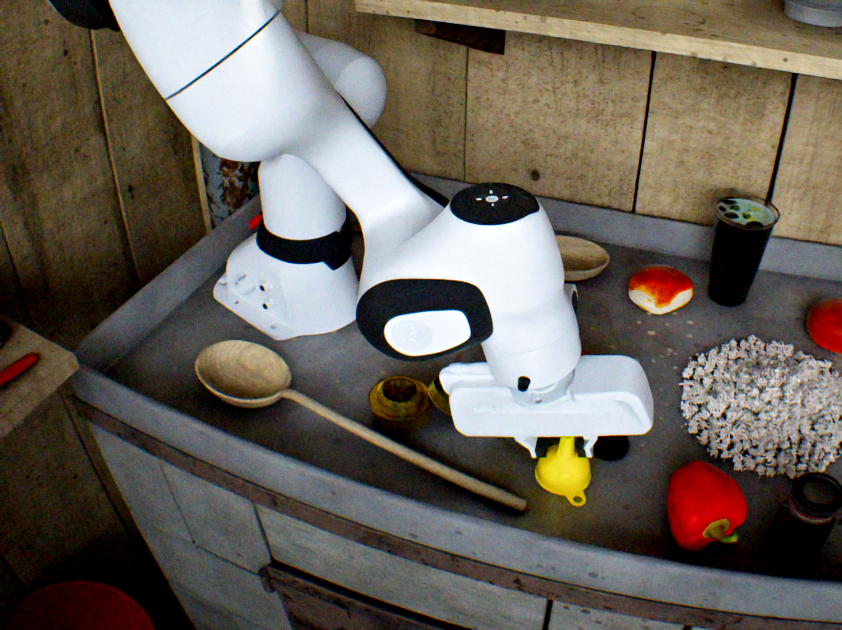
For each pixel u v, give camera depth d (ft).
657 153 3.679
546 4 2.628
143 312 2.740
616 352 2.996
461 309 1.802
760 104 3.452
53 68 3.215
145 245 4.118
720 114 3.522
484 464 2.371
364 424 2.491
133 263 4.045
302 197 2.730
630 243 3.775
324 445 2.367
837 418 2.562
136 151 3.957
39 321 3.230
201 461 2.217
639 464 2.410
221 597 2.775
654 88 3.561
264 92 1.550
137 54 1.497
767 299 3.394
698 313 3.276
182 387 2.514
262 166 2.762
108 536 3.716
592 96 3.657
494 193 1.922
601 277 3.513
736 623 1.842
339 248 2.910
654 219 3.699
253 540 2.354
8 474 2.916
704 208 3.723
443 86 3.847
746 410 2.612
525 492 2.265
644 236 3.739
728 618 1.839
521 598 2.036
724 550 2.048
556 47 3.612
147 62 1.488
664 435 2.550
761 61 2.343
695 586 1.804
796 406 2.563
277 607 2.580
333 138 1.964
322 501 2.077
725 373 2.869
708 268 3.632
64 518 3.324
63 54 3.273
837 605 1.718
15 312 3.049
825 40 2.478
